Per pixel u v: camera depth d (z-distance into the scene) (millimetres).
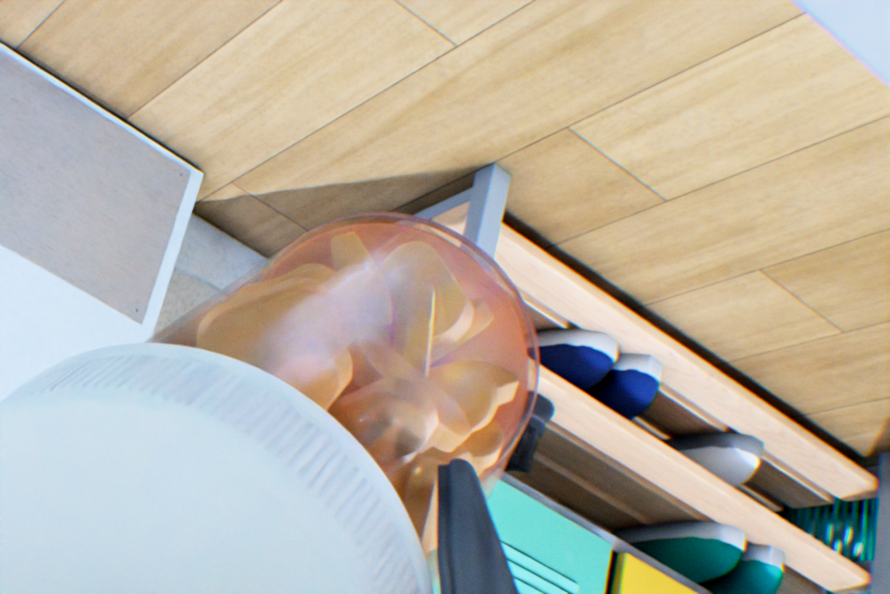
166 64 1685
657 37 1398
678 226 1672
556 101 1532
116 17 1631
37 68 1753
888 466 1999
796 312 1762
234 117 1743
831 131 1445
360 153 1732
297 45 1578
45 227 1712
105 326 1732
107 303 1739
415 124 1645
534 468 1928
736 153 1521
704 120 1488
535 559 1542
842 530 2104
